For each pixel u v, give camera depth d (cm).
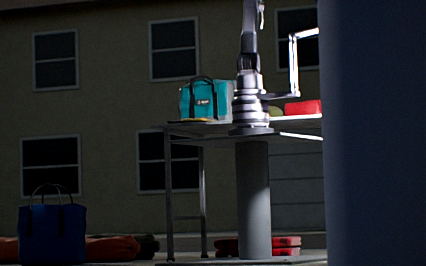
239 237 488.0
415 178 252.2
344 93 262.9
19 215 532.3
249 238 483.9
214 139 472.2
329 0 268.5
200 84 559.6
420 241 251.1
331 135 267.8
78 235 527.7
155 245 574.3
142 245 573.3
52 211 526.7
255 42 496.1
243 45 496.2
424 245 250.9
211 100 554.6
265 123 489.7
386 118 255.1
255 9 504.3
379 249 254.5
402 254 252.0
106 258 552.6
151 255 574.8
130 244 550.9
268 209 488.0
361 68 259.2
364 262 256.9
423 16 254.5
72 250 523.3
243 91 488.9
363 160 258.0
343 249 262.6
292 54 484.6
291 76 479.3
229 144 502.8
